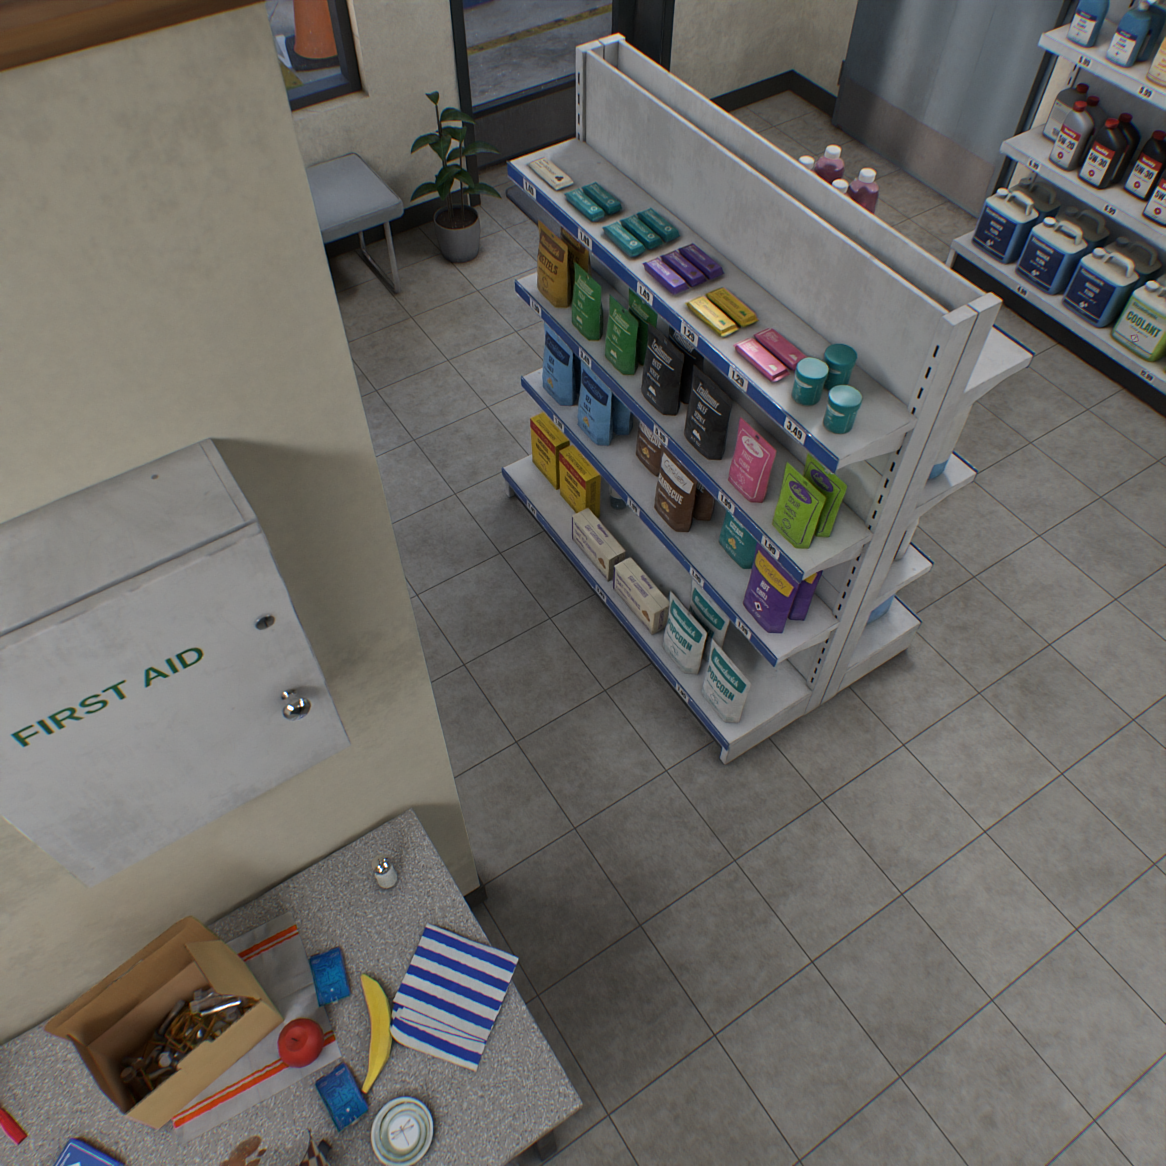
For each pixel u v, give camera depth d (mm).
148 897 1577
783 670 2724
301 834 1718
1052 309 3669
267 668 1094
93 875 1181
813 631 2388
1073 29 3267
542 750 2734
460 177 3767
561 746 2741
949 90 4064
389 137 3876
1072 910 2459
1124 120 3342
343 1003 1642
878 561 2265
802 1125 2178
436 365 3697
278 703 1151
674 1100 2209
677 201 2218
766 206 1964
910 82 4211
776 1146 2154
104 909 1528
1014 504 3267
